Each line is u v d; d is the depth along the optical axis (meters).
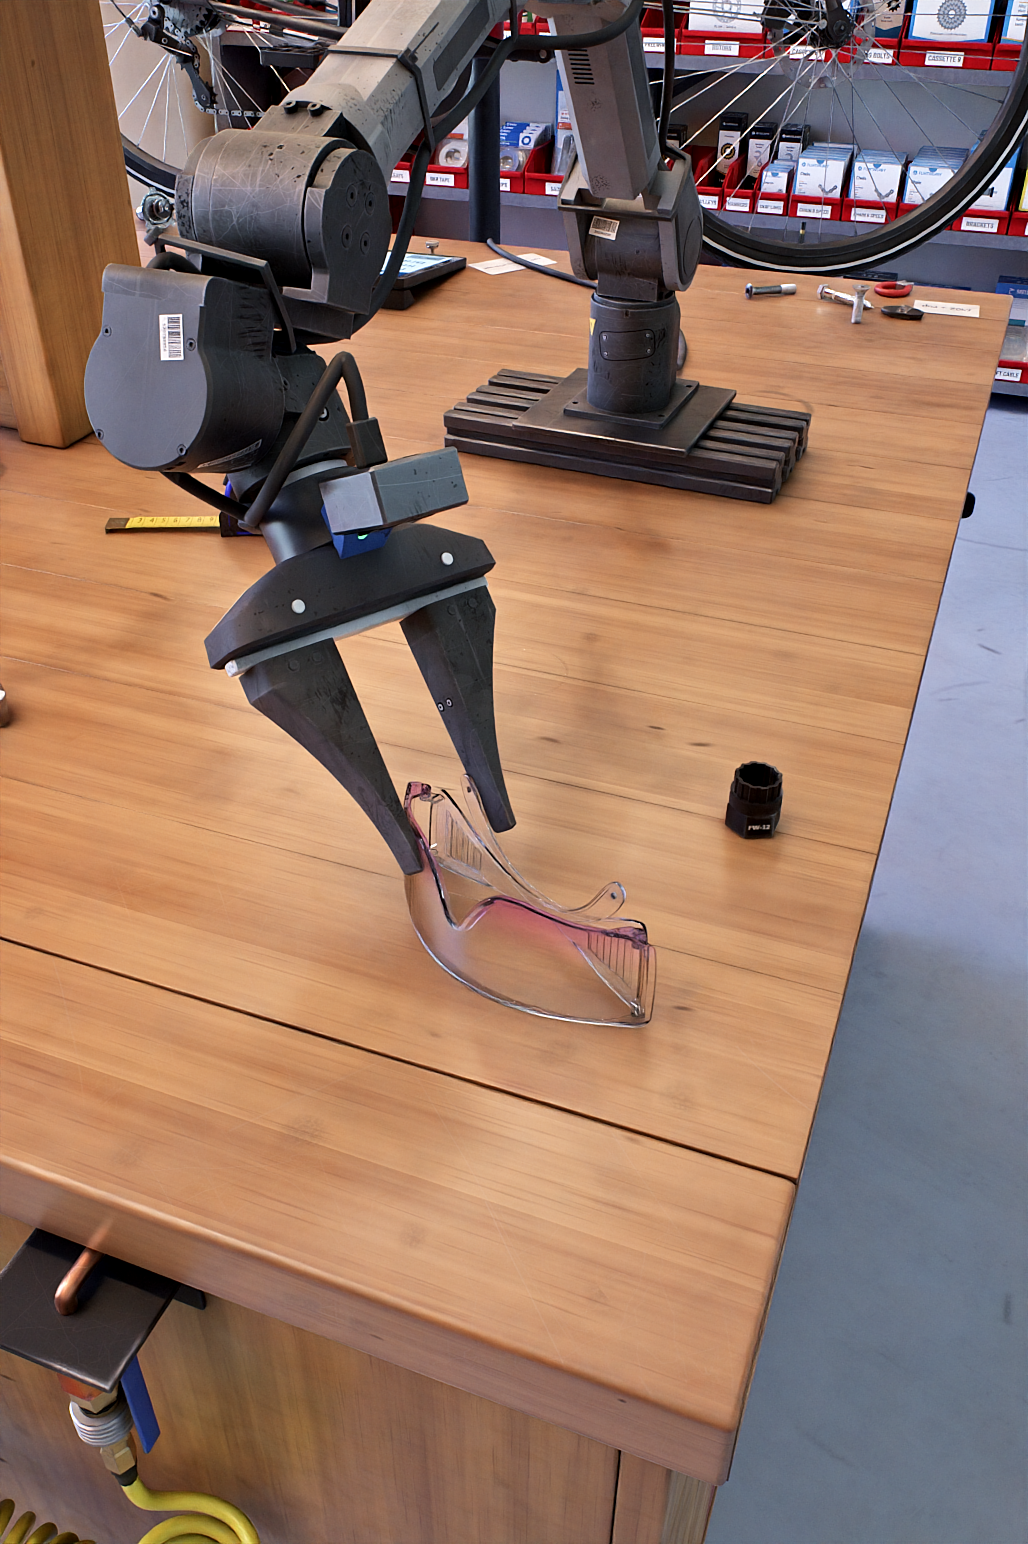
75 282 1.009
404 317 1.322
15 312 0.983
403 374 1.183
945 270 3.645
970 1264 1.421
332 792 0.670
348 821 0.650
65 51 0.947
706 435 0.989
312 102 0.536
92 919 0.592
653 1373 0.418
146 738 0.710
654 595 0.842
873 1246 1.439
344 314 0.561
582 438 0.972
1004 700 2.339
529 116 3.824
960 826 2.044
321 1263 0.450
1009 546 2.840
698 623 0.812
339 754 0.541
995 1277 1.408
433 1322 0.434
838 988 0.556
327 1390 0.536
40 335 0.987
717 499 0.962
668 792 0.670
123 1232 0.480
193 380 0.480
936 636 2.524
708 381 1.167
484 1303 0.438
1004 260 3.577
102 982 0.560
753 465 0.941
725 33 3.207
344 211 0.520
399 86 0.559
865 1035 1.690
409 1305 0.438
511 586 0.852
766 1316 0.442
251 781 0.678
